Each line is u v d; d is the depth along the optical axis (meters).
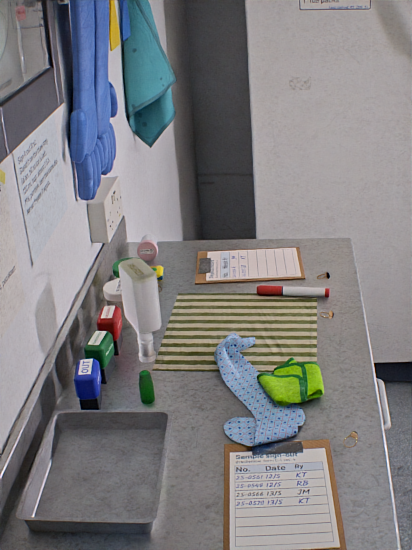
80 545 0.896
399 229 2.384
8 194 1.020
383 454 1.008
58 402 1.169
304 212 2.391
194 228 2.990
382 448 1.020
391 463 2.311
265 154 2.316
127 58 1.708
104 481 0.997
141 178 1.950
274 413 1.106
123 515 0.937
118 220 1.535
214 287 1.476
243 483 0.974
